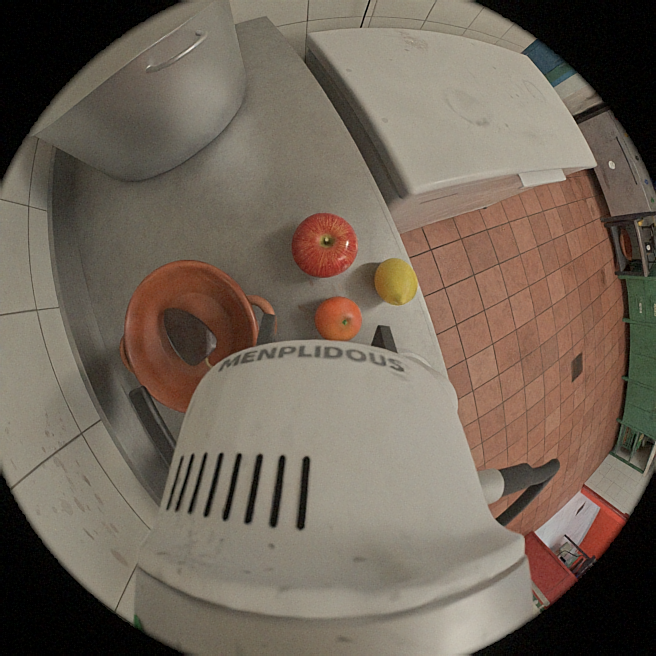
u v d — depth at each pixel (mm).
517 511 66
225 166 368
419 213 734
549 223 1343
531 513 1691
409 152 417
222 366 60
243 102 353
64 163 285
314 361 56
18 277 195
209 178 369
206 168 366
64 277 302
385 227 401
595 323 1483
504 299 1369
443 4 281
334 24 410
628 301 1537
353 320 363
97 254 362
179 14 90
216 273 330
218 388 54
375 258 406
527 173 457
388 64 385
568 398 1528
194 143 327
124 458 329
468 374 1398
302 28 407
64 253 306
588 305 1453
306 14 346
